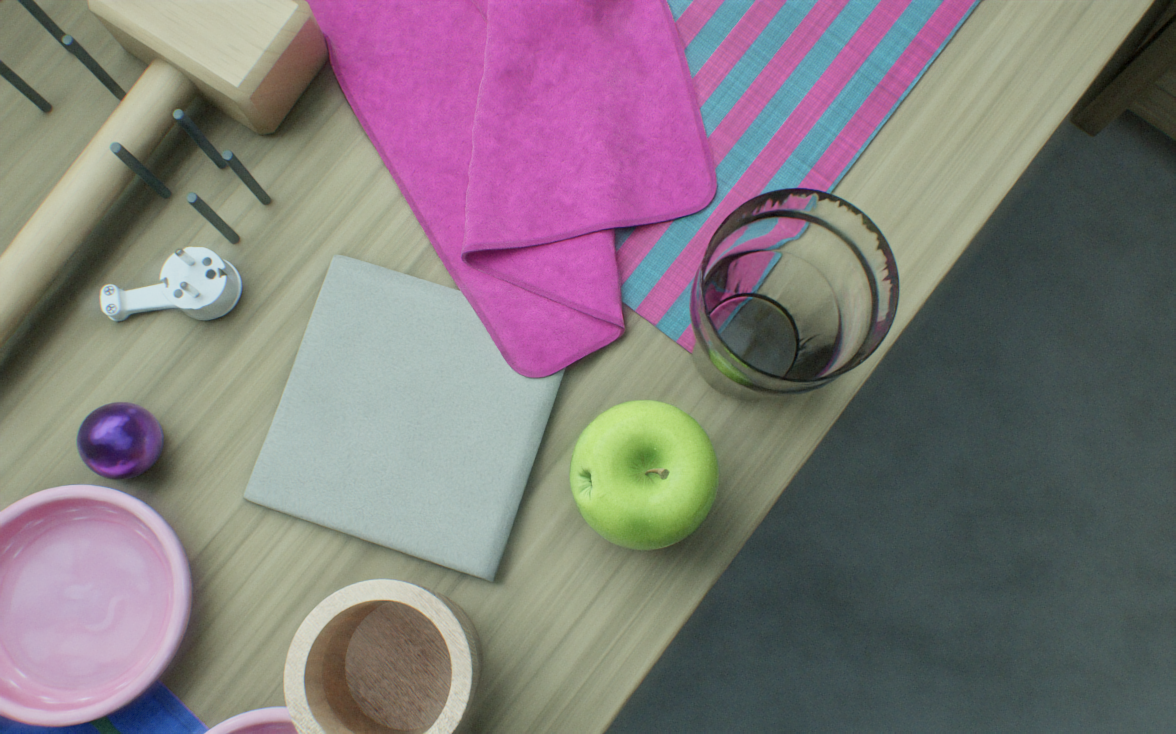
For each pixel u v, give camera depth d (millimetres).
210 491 636
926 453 1514
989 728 1449
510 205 656
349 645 612
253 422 643
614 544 591
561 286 649
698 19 684
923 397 1528
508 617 622
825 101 674
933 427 1520
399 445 632
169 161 672
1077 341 1540
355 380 640
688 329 649
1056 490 1503
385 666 610
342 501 626
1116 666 1462
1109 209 1574
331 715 549
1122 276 1556
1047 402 1525
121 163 631
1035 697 1456
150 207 667
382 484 627
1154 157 1587
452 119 671
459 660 525
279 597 625
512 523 626
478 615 622
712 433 639
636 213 655
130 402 646
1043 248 1564
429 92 674
